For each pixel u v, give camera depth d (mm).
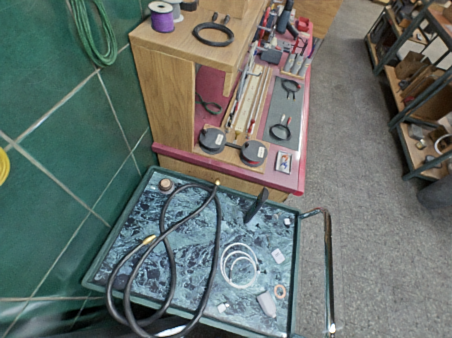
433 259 1618
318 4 1616
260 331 560
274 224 730
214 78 1030
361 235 1631
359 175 1971
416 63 2555
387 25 3244
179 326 905
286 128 902
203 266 621
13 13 247
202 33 500
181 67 481
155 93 566
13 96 273
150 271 592
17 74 270
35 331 451
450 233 1777
